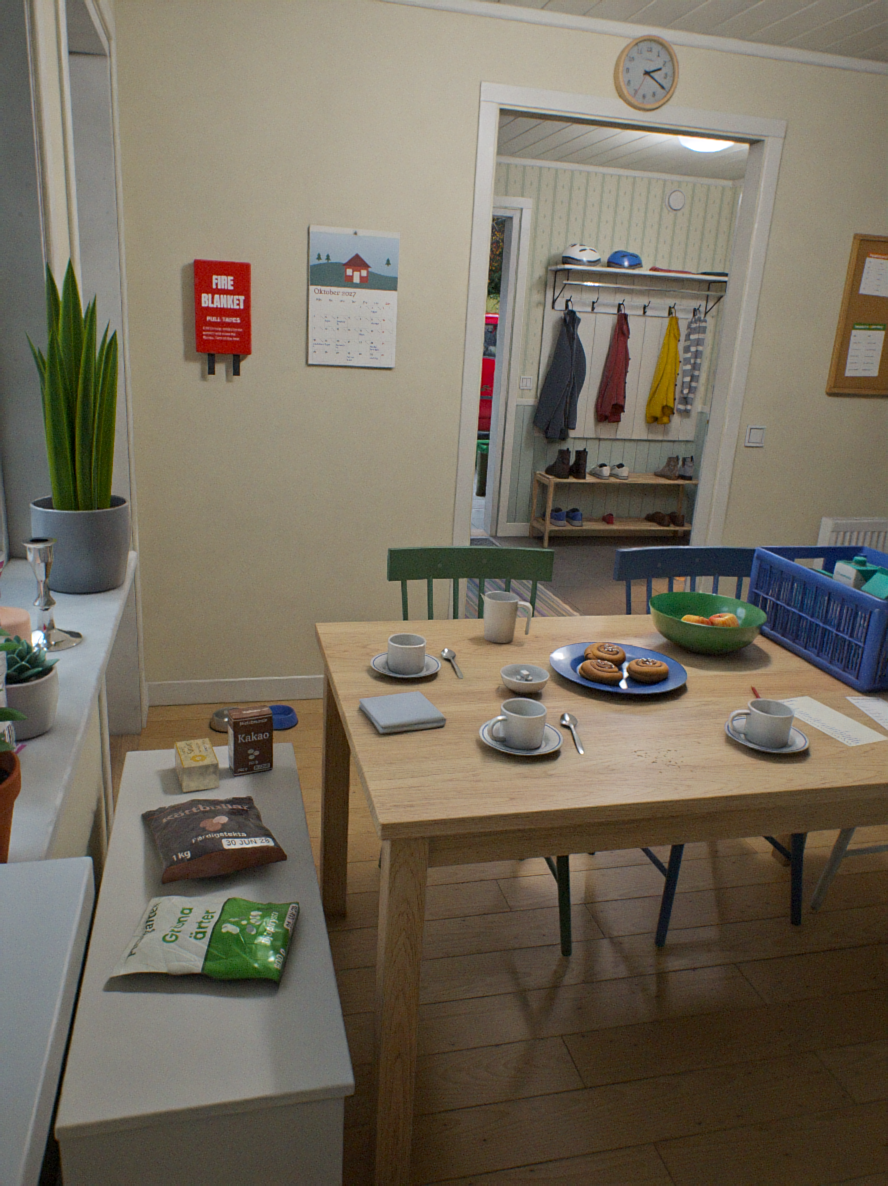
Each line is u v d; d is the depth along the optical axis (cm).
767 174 322.7
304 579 328.5
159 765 196.2
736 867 250.6
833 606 190.3
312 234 292.4
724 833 146.5
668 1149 162.9
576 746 152.1
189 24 267.7
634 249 583.3
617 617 221.5
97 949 139.7
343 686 170.9
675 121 309.2
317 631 199.9
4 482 153.8
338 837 214.5
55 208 150.1
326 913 220.2
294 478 316.4
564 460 583.4
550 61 294.8
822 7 272.1
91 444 136.6
